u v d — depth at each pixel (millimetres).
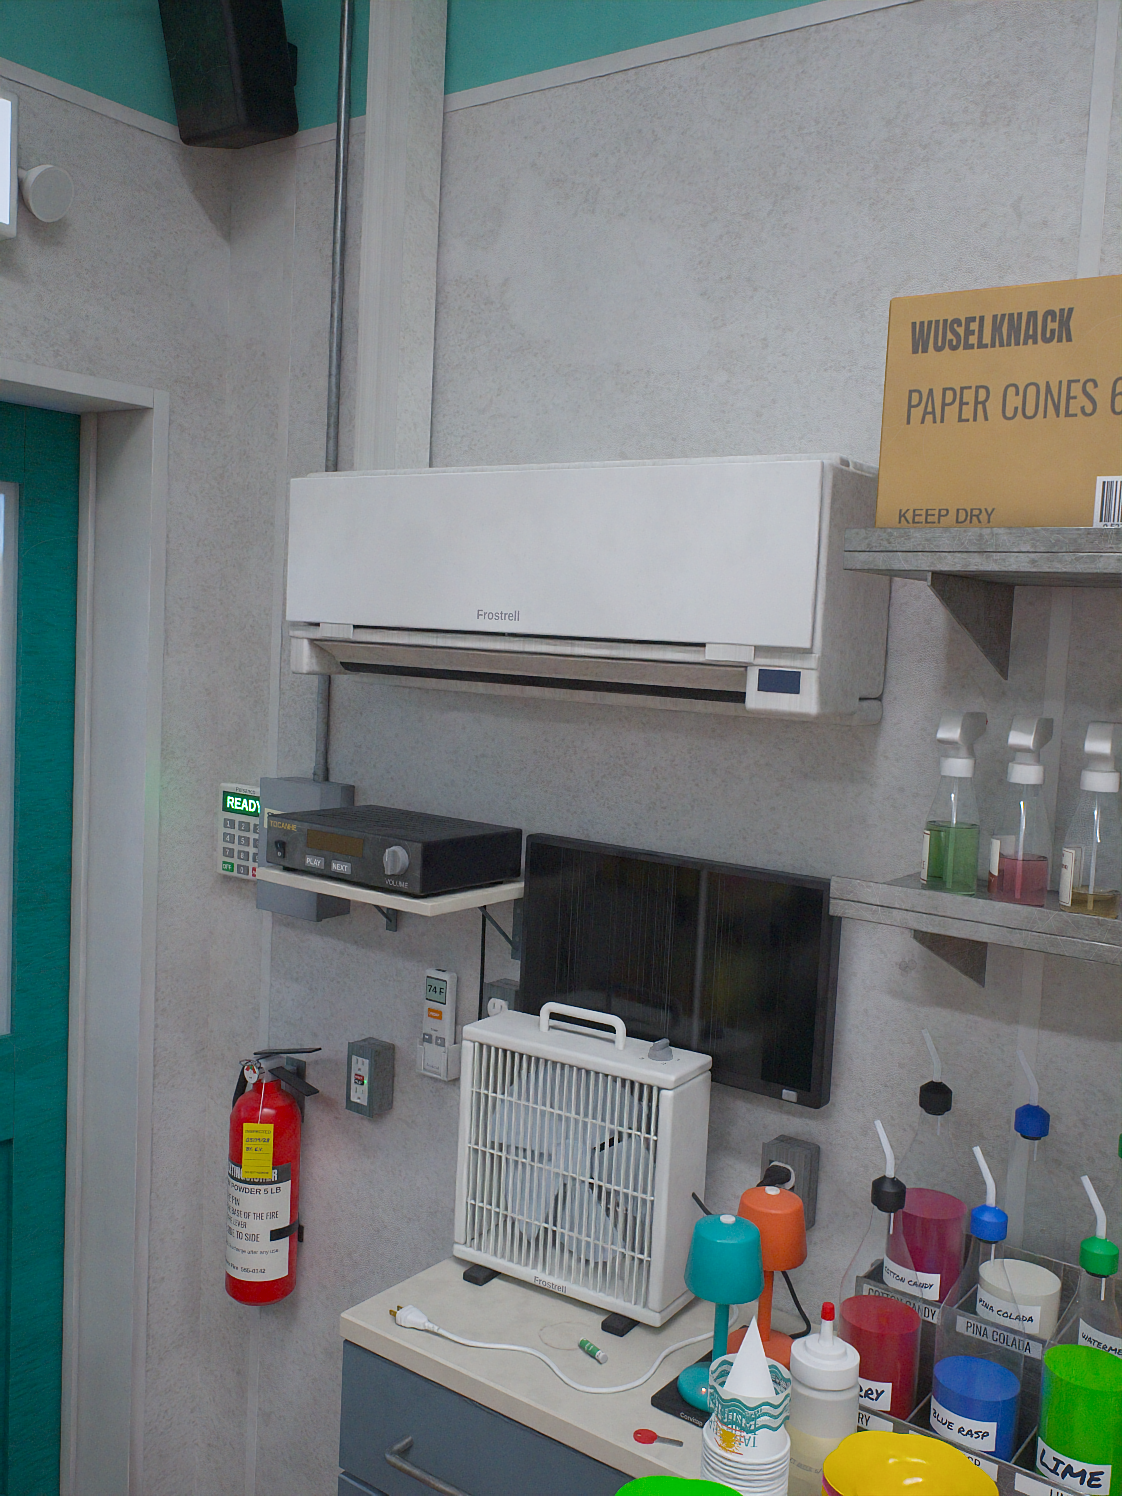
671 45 1724
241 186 2205
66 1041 2296
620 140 1778
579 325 1827
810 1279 1678
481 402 1930
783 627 1447
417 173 1905
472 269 1931
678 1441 1393
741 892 1633
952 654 1543
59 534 2202
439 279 1967
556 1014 1803
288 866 1859
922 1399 1424
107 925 2240
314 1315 2204
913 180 1549
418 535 1745
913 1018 1587
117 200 2053
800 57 1625
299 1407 2234
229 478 2249
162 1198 2287
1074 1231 1488
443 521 1719
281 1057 2153
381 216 1917
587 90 1805
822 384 1624
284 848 1860
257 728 2231
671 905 1691
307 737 2163
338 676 2118
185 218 2153
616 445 1799
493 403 1918
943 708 1552
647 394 1768
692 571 1510
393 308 1910
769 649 1471
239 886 2272
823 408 1624
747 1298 1420
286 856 1860
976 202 1508
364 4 2031
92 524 2214
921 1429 1307
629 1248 1616
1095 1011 1466
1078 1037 1477
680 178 1727
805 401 1638
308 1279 2210
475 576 1692
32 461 2153
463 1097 1731
